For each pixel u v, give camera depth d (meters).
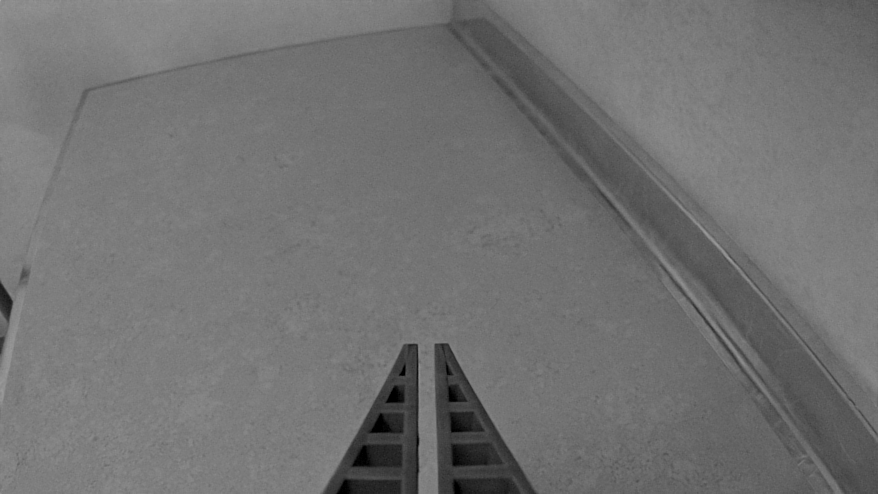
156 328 0.432
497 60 0.746
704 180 0.458
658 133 0.505
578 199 0.549
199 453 0.355
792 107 0.349
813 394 0.342
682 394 0.389
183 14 0.759
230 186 0.567
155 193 0.561
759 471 0.341
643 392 0.392
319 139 0.628
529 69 0.661
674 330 0.432
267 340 0.426
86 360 0.406
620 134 0.527
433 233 0.514
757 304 0.384
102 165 0.602
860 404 0.308
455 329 0.435
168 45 0.780
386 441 0.133
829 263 0.346
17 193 0.830
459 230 0.517
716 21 0.397
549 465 0.353
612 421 0.375
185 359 0.411
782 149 0.367
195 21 0.772
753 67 0.374
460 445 0.134
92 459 0.345
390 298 0.458
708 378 0.398
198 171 0.587
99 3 0.702
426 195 0.554
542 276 0.475
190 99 0.707
